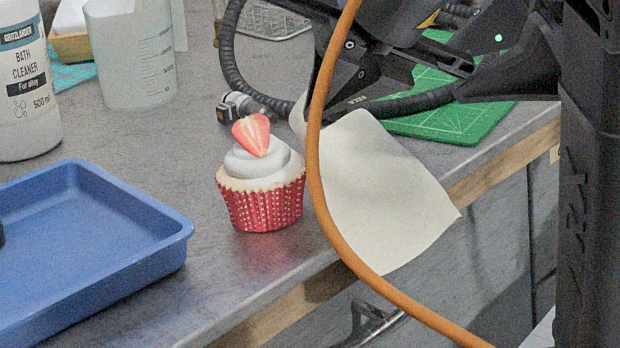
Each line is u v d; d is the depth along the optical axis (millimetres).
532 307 959
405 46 654
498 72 667
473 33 758
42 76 871
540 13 721
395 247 686
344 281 713
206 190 793
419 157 813
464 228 848
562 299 430
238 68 1042
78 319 634
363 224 705
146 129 916
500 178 840
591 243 385
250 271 676
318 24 658
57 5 1189
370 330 715
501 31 761
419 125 863
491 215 875
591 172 375
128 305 651
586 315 402
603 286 387
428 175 743
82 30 1076
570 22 376
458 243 845
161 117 939
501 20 760
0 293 671
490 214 874
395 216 715
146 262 660
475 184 814
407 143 839
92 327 632
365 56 670
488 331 901
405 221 709
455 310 857
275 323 668
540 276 953
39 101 870
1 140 865
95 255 707
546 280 967
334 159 771
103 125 933
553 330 445
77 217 762
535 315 960
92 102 990
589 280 393
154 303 651
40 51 868
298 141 862
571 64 381
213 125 910
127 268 643
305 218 737
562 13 695
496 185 874
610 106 354
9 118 859
